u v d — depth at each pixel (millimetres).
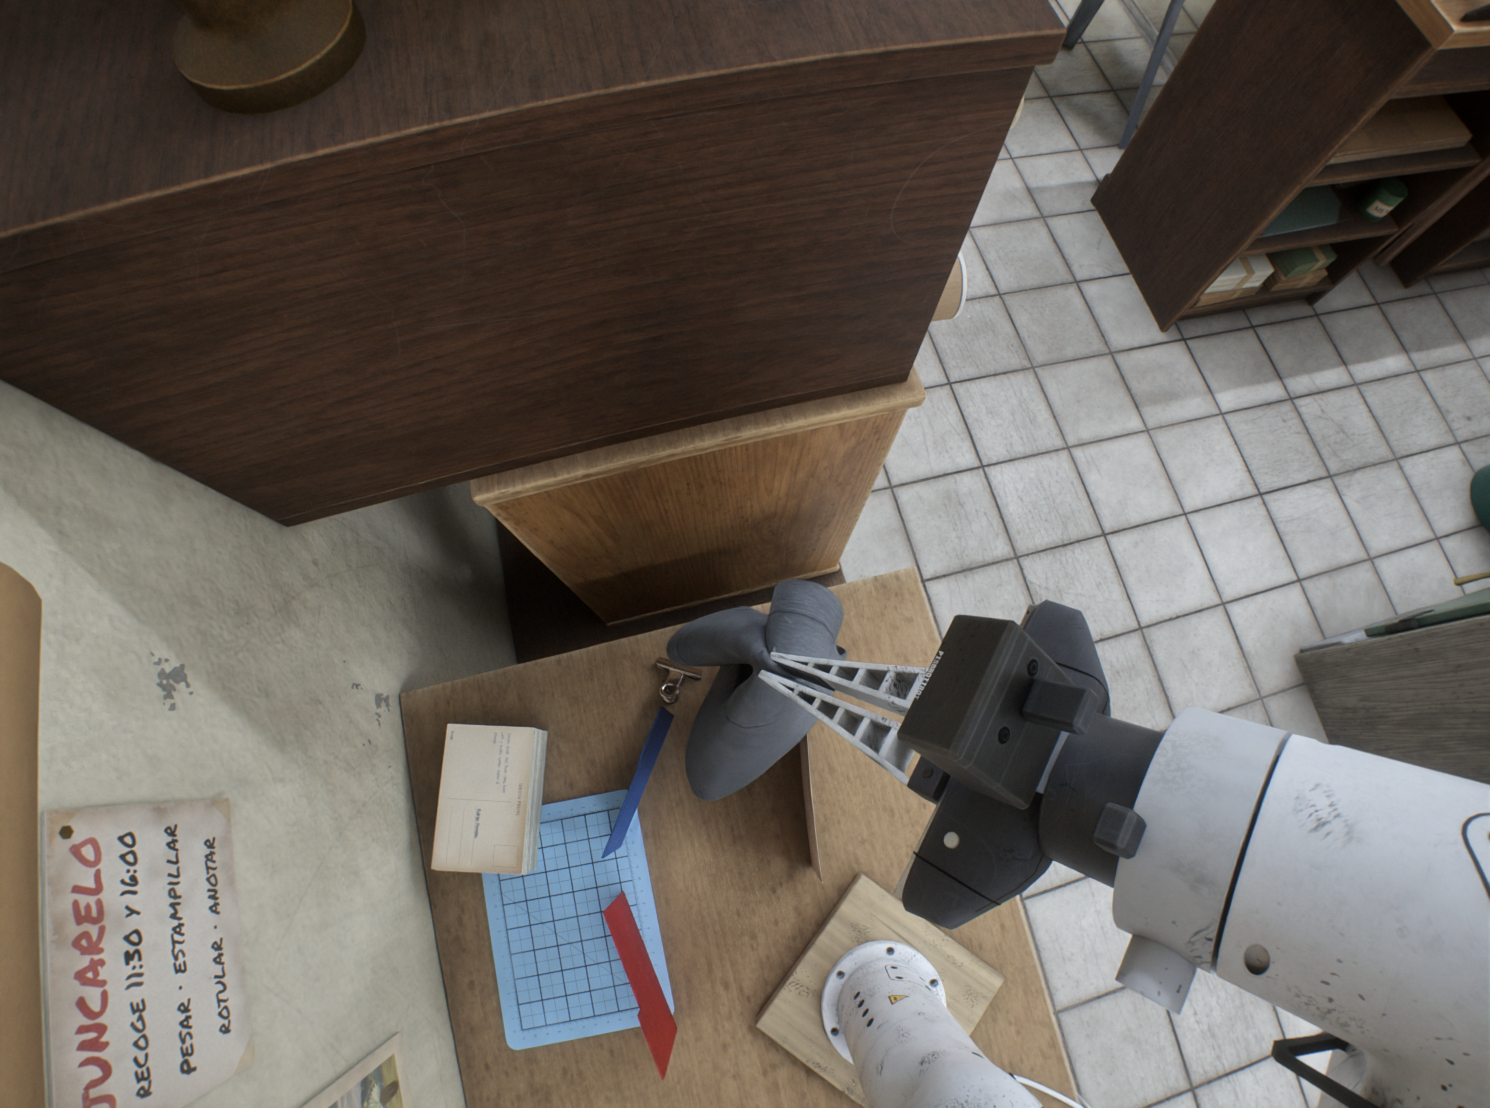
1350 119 1211
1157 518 1747
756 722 406
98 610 346
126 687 353
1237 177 1505
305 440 441
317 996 440
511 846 601
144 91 261
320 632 568
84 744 319
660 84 266
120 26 272
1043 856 208
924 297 478
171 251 277
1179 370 1878
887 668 278
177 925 342
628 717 683
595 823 652
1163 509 1755
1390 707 1401
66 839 293
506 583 1164
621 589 960
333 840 510
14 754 139
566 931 624
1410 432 1852
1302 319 1949
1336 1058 171
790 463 686
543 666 695
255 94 249
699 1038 603
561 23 274
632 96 268
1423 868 123
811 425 597
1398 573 1726
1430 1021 117
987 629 173
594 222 336
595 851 645
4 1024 120
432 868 593
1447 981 115
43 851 282
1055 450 1792
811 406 590
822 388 575
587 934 624
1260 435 1829
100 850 309
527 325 399
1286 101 1328
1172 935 160
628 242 356
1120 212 1933
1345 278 1835
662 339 450
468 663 909
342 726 566
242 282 305
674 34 273
